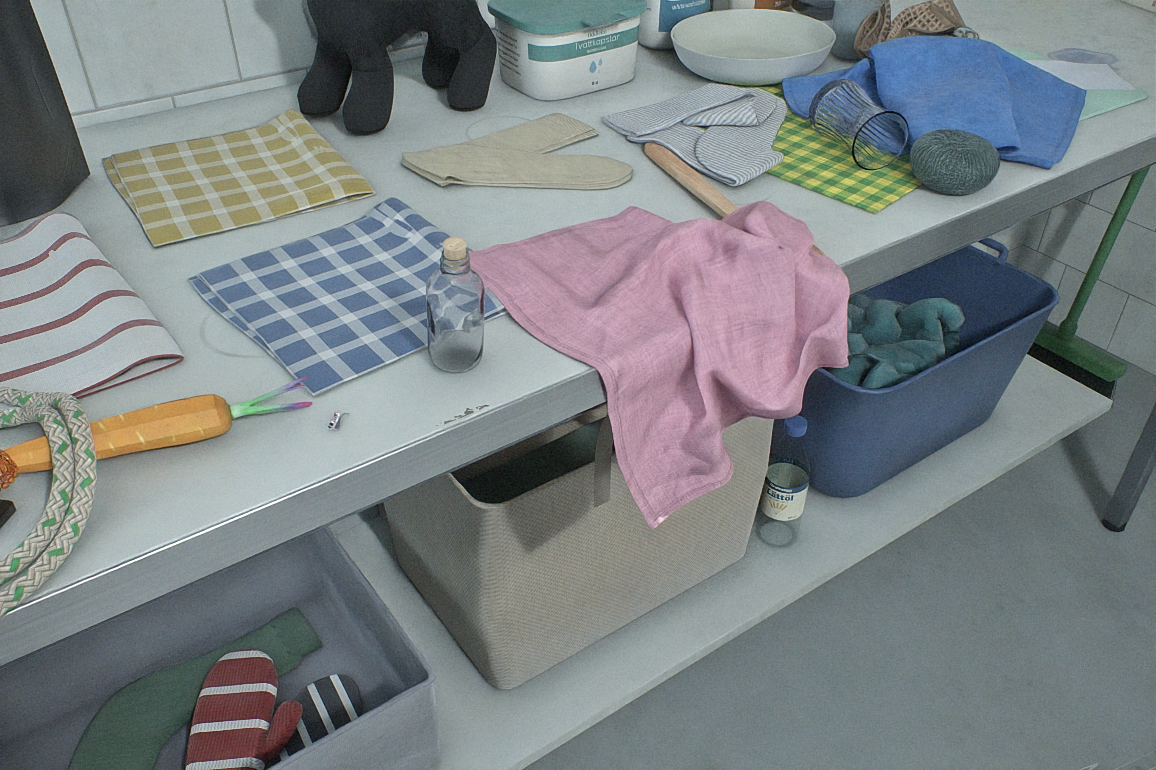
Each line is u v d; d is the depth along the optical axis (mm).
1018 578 1763
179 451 648
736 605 1423
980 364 1554
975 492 1934
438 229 866
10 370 705
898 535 1556
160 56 1062
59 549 565
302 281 805
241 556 617
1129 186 1976
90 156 993
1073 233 2275
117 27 1025
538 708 1287
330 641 1364
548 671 1332
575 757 1480
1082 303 2102
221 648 1342
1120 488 1812
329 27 983
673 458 828
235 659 1295
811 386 1485
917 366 1590
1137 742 1512
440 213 908
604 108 1103
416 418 676
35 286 790
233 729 1215
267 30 1111
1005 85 1056
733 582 1456
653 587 1375
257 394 695
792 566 1482
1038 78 1106
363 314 768
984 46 1103
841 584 1747
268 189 932
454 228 886
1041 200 977
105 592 573
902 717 1539
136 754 1218
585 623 1319
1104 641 1658
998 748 1500
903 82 1073
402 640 1168
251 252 849
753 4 1280
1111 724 1536
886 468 1587
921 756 1488
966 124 999
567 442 1487
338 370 710
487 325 765
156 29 1047
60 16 992
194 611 1327
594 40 1100
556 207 919
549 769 1464
